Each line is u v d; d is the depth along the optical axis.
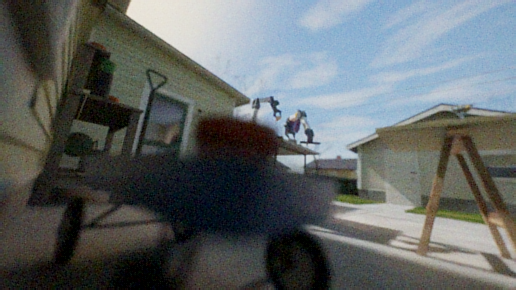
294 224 0.293
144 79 3.983
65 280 0.500
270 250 0.556
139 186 0.338
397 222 2.271
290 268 0.487
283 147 2.010
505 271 0.939
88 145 2.681
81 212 0.567
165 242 0.338
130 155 0.361
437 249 1.221
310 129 1.938
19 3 0.311
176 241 0.869
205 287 0.536
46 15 0.324
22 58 0.436
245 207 0.214
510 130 0.998
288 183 0.267
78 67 1.435
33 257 0.598
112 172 0.457
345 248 1.036
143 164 0.333
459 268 0.913
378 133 1.280
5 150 0.488
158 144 4.110
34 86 0.616
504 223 0.884
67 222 0.590
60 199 1.519
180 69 4.583
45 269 0.540
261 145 0.367
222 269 0.652
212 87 5.220
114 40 3.640
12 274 0.502
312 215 0.342
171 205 0.258
